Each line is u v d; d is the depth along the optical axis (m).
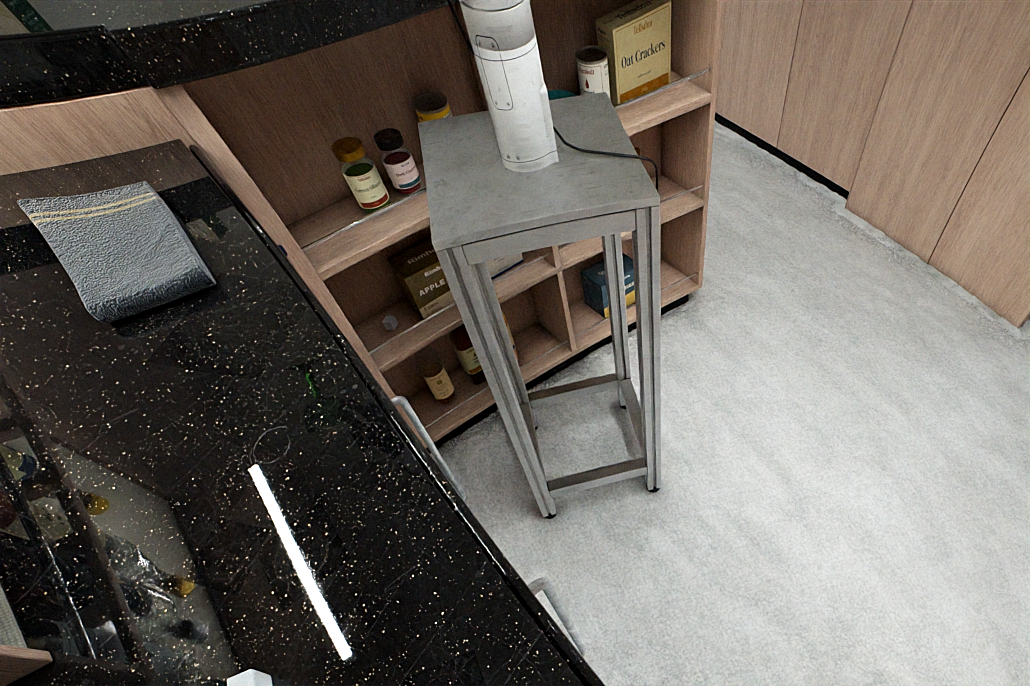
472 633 0.427
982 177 1.568
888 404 1.649
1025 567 1.451
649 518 1.497
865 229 1.989
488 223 0.672
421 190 0.927
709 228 1.973
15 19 0.611
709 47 1.070
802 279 1.862
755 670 1.352
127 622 0.429
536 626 0.429
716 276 1.859
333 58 0.851
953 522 1.500
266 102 0.840
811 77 1.824
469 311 0.796
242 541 0.458
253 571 0.447
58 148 0.652
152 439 0.503
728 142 2.230
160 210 0.608
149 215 0.605
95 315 0.547
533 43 0.600
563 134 0.758
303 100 0.862
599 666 1.356
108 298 0.549
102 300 0.547
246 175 0.750
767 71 1.937
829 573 1.441
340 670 0.415
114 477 0.486
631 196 0.691
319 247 0.941
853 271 1.888
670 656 1.364
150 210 0.608
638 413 1.455
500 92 0.623
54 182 0.646
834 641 1.377
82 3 0.631
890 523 1.496
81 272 0.563
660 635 1.383
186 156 0.677
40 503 0.474
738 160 2.168
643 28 1.024
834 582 1.433
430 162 0.735
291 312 0.567
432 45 0.914
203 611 0.433
